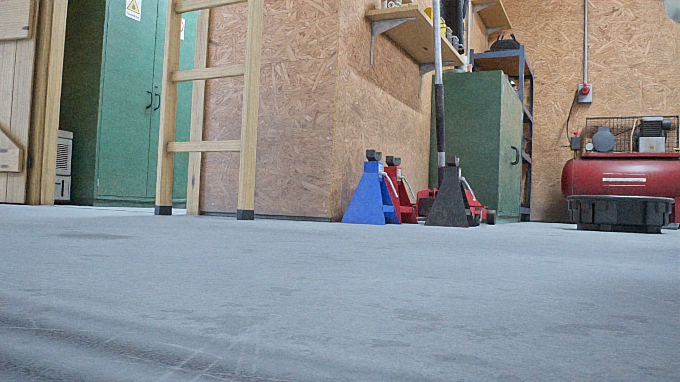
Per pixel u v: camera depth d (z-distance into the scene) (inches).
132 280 14.76
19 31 109.39
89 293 12.41
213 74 77.46
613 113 173.80
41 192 111.07
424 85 121.82
